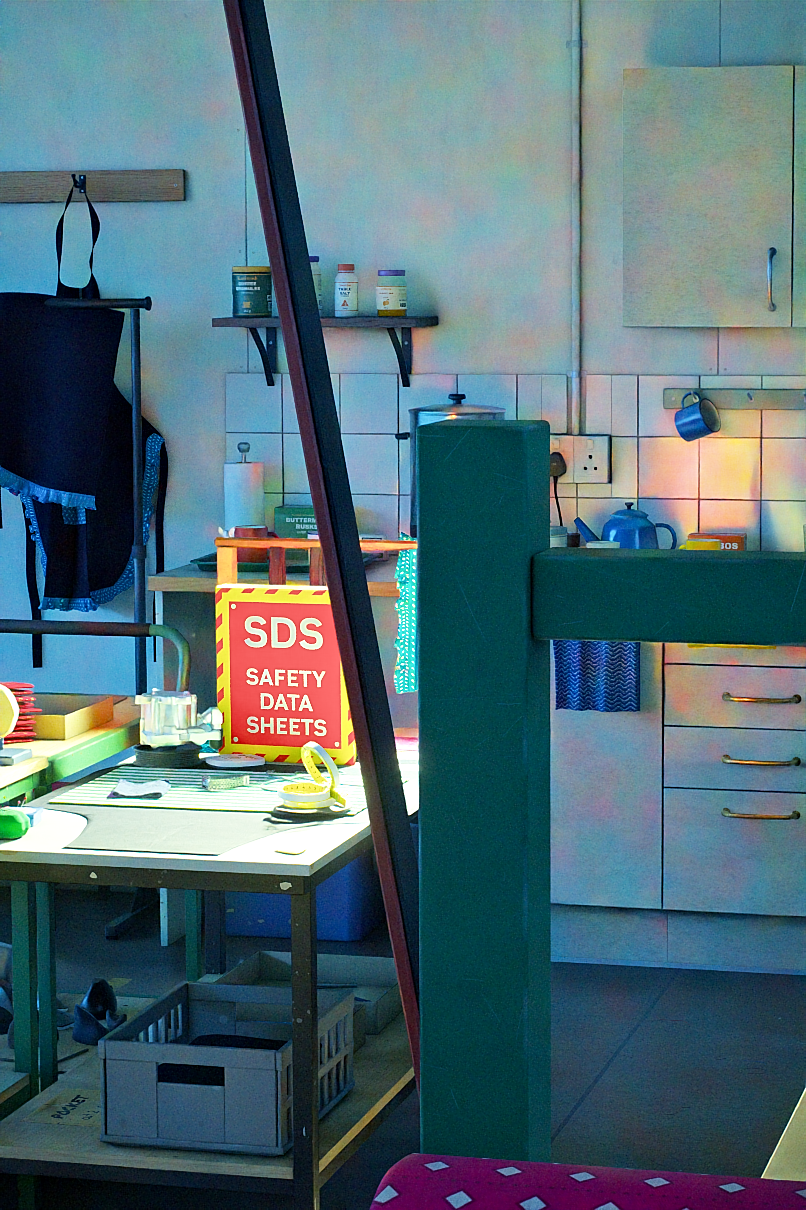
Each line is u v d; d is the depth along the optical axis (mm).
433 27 7462
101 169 7724
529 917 1070
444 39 7458
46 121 7748
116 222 7730
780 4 7240
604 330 7439
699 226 7045
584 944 7111
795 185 6978
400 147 7518
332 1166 4705
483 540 1056
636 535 7209
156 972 7048
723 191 7022
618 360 7438
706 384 7381
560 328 7466
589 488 7485
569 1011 6663
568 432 7491
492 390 7519
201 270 7687
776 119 6972
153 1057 4677
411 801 4995
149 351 7747
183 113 7652
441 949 1077
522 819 1064
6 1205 5329
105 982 5997
